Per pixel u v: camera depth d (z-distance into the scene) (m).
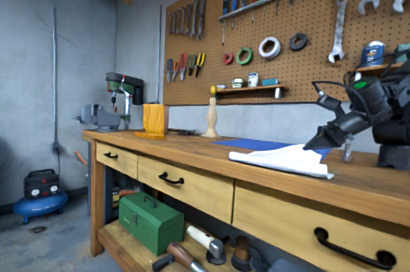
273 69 1.017
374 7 0.719
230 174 0.459
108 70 2.289
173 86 1.577
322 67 0.866
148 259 0.995
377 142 0.513
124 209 1.259
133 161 0.871
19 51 1.672
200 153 0.553
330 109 0.472
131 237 1.169
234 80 1.091
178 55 1.528
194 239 1.181
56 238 1.404
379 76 0.740
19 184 1.748
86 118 1.034
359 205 0.298
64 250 1.285
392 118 0.491
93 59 2.148
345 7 0.806
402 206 0.267
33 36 1.736
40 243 1.341
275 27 1.005
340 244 0.354
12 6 1.615
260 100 1.069
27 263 1.159
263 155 0.545
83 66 2.075
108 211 1.506
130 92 1.727
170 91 1.605
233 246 1.134
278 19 0.994
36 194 1.564
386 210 0.278
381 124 0.484
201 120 1.405
